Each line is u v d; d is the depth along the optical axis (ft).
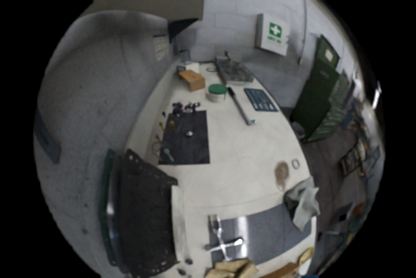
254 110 1.517
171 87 1.989
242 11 1.432
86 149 0.315
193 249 0.520
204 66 2.758
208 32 2.239
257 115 1.453
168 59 1.944
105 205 0.267
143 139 1.077
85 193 0.206
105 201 0.282
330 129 3.450
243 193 0.859
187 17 1.131
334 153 3.793
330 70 1.377
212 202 0.823
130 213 0.309
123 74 0.667
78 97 0.203
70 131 0.167
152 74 1.329
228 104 1.589
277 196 0.794
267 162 1.029
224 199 0.837
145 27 0.679
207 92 1.799
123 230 0.205
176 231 0.488
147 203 0.460
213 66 2.747
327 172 3.169
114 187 0.346
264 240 0.517
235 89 1.875
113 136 0.640
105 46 0.265
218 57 2.367
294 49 2.209
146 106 1.147
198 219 0.724
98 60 0.273
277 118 1.429
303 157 1.015
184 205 0.801
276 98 4.480
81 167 0.239
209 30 2.175
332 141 4.476
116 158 0.425
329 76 1.596
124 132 0.808
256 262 0.347
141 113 1.038
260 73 3.503
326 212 1.675
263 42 2.099
